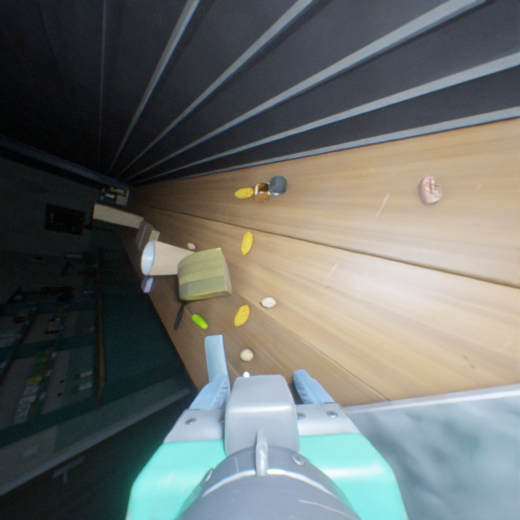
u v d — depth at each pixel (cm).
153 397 180.6
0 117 82.9
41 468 114.4
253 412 5.3
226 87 26.0
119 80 32.2
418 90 18.4
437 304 12.8
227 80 24.0
